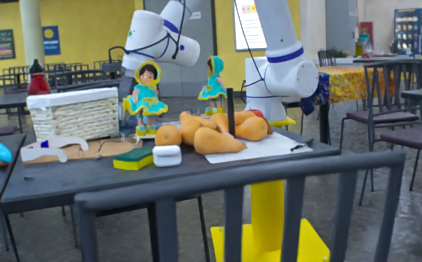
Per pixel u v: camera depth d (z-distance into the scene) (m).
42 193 0.837
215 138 1.036
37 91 1.345
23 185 0.895
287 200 0.540
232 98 1.109
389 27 13.805
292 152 1.035
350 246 2.106
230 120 1.119
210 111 1.613
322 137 3.690
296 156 1.006
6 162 1.049
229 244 0.538
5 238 2.248
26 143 1.331
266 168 0.511
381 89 3.370
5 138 1.436
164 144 1.092
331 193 2.859
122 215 2.697
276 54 1.759
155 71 1.285
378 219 2.394
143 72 1.275
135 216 2.670
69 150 1.180
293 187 0.535
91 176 0.936
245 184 0.507
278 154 1.025
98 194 0.486
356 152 3.831
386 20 13.800
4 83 3.547
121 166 0.981
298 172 0.522
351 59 7.192
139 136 1.279
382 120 2.864
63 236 2.419
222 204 2.792
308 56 7.452
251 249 2.126
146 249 2.218
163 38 1.379
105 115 1.316
